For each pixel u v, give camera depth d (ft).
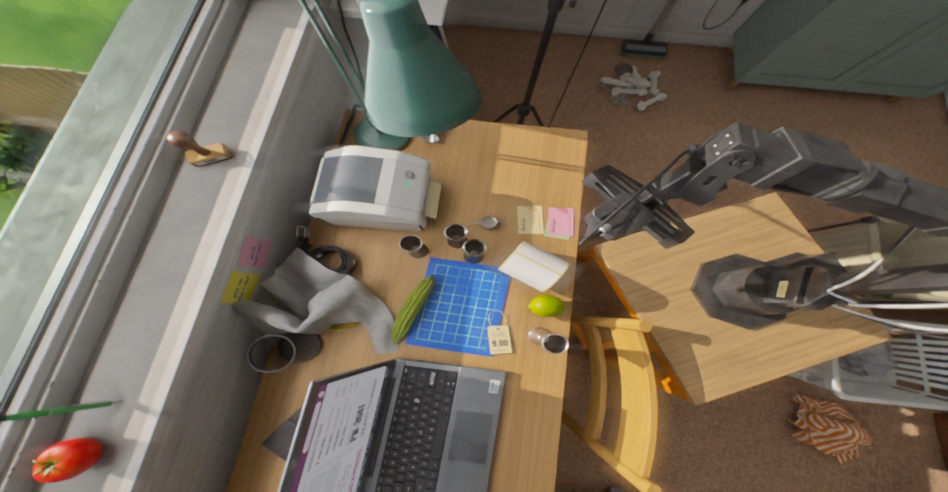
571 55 5.531
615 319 2.143
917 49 4.190
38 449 1.315
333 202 1.796
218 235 1.586
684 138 5.146
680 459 4.023
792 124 5.222
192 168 1.674
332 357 2.010
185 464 1.688
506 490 1.839
